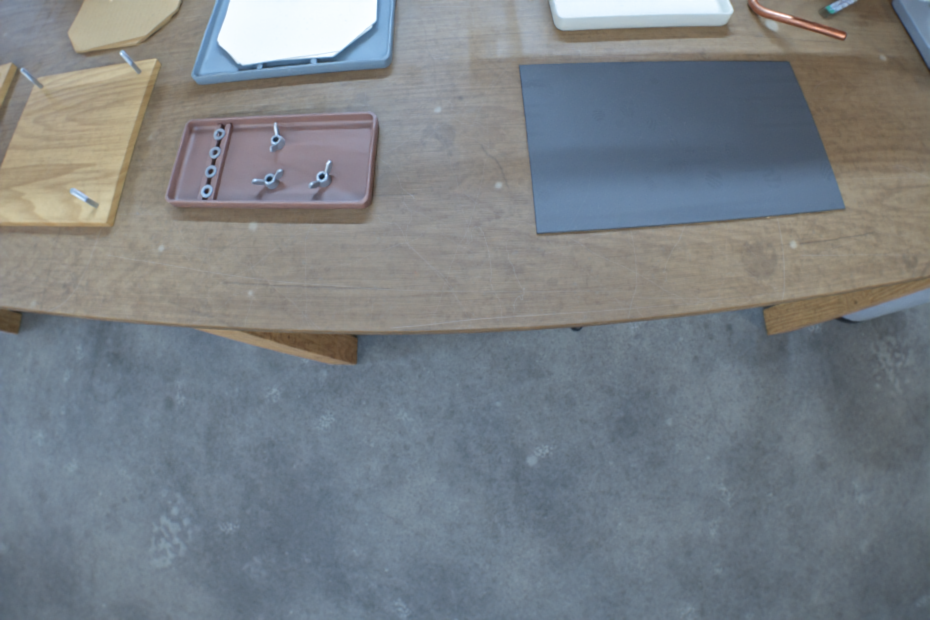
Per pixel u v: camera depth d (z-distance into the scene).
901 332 1.058
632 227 0.381
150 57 0.511
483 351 1.163
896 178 0.380
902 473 0.889
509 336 1.175
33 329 1.231
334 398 1.128
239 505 1.006
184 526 0.978
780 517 0.898
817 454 0.953
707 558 0.879
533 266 0.375
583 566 0.906
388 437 1.078
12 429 1.084
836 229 0.364
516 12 0.497
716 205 0.382
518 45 0.476
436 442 1.067
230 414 1.114
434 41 0.485
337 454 1.063
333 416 1.107
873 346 1.054
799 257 0.357
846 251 0.354
